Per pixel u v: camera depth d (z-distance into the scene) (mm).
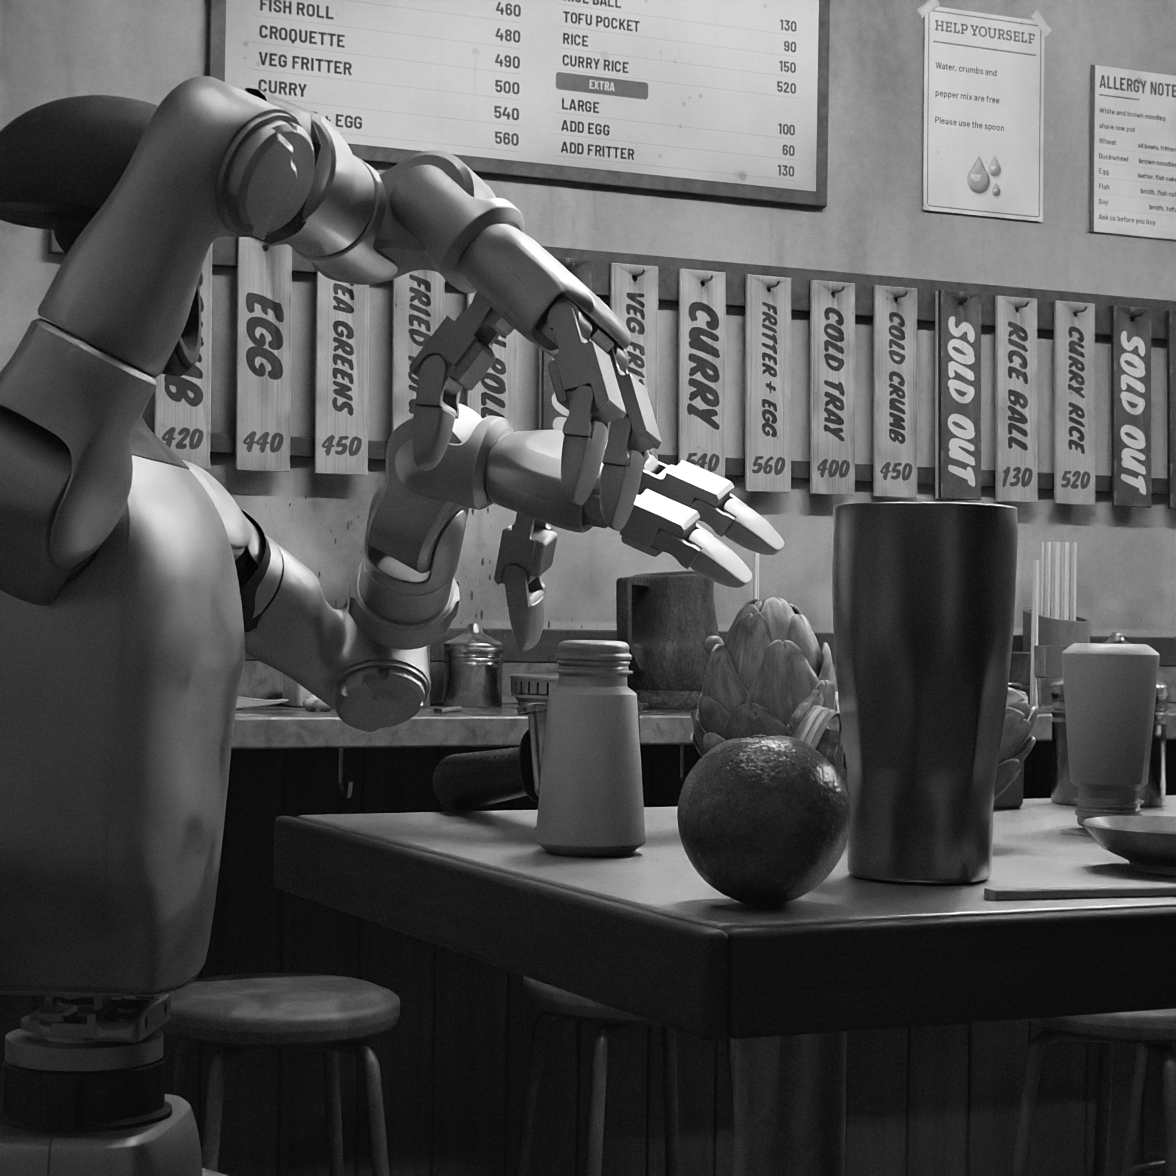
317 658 1538
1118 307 3603
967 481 3469
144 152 1159
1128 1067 3636
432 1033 3161
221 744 1321
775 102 3365
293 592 1504
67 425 1152
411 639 1524
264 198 1172
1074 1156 3593
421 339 3124
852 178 3435
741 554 3356
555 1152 3231
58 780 1227
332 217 1242
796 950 969
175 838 1260
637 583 3092
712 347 3307
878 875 1125
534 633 1472
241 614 1356
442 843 1281
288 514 3075
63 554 1173
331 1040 2712
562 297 1228
